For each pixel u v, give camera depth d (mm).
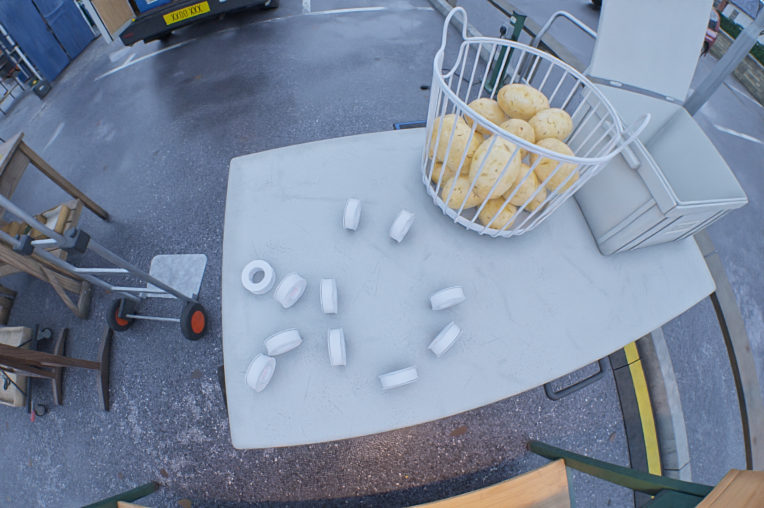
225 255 483
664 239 457
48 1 1988
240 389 388
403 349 416
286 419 371
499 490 667
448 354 411
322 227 505
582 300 441
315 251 485
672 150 494
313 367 405
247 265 454
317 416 374
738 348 590
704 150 398
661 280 452
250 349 414
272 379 396
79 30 2905
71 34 2745
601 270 465
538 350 408
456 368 402
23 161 780
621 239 420
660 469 752
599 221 472
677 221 347
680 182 490
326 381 396
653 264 469
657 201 324
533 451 880
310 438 361
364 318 437
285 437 360
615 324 419
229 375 396
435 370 402
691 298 430
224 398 999
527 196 389
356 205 462
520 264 473
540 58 1681
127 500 642
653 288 445
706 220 385
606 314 428
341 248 487
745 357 555
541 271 467
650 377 967
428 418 373
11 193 724
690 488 256
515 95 415
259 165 572
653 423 855
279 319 435
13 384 745
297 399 384
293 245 490
